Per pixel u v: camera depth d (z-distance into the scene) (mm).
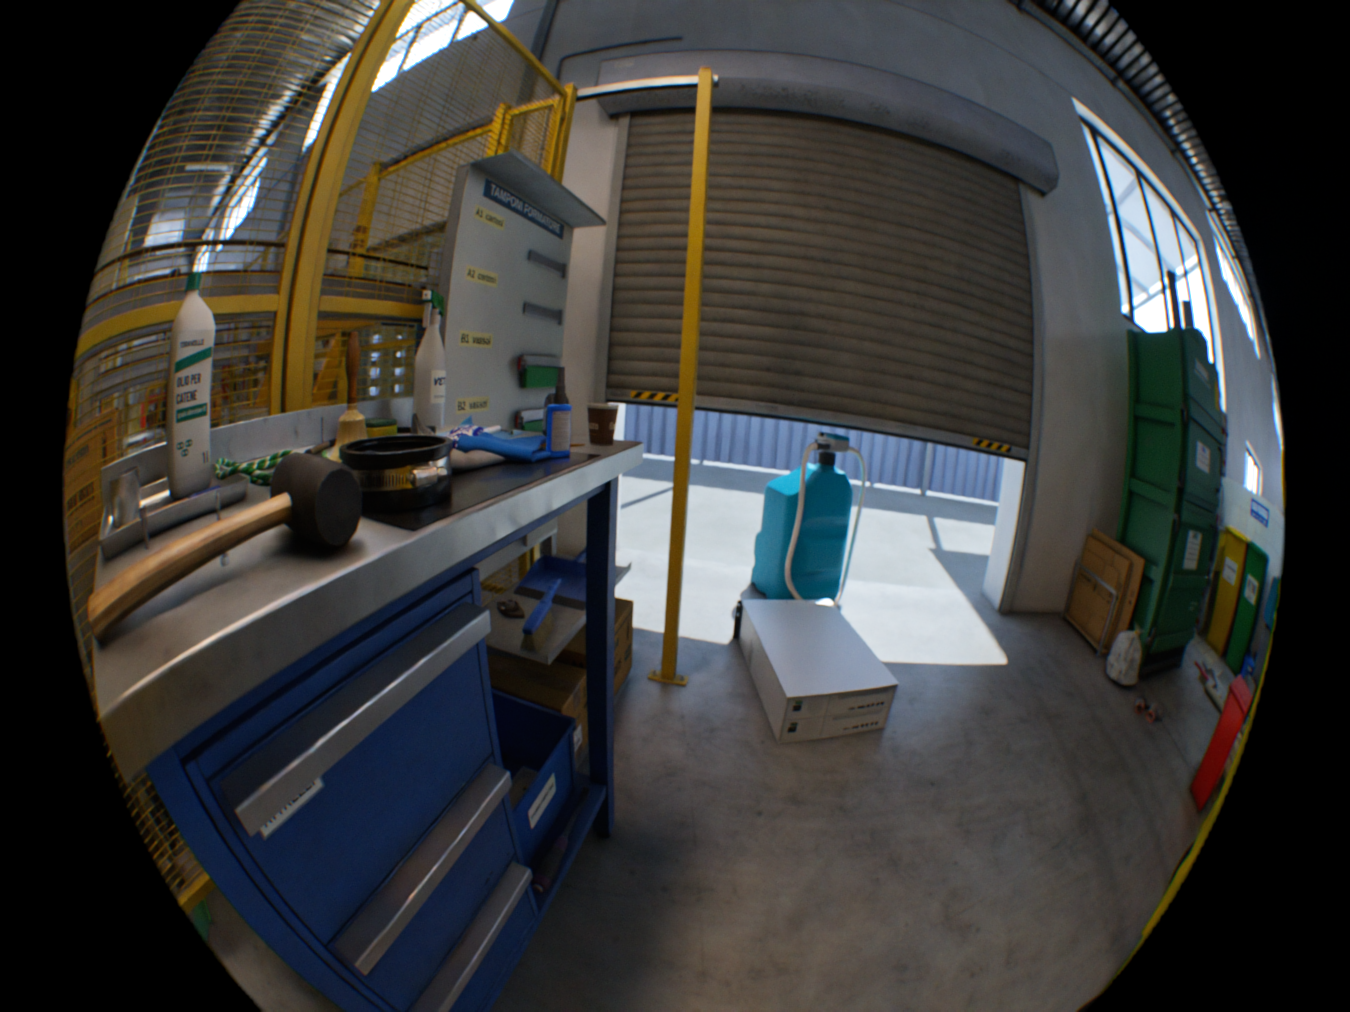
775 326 2383
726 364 2473
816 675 1499
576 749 1195
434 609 376
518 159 902
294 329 594
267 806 127
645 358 2564
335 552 245
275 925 81
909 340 2216
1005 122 1509
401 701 288
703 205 1420
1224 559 847
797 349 2374
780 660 1595
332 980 103
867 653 1633
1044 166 1497
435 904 314
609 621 880
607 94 1492
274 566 202
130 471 145
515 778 895
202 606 126
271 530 253
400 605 335
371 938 177
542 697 1122
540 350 1433
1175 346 921
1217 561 1004
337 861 197
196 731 96
